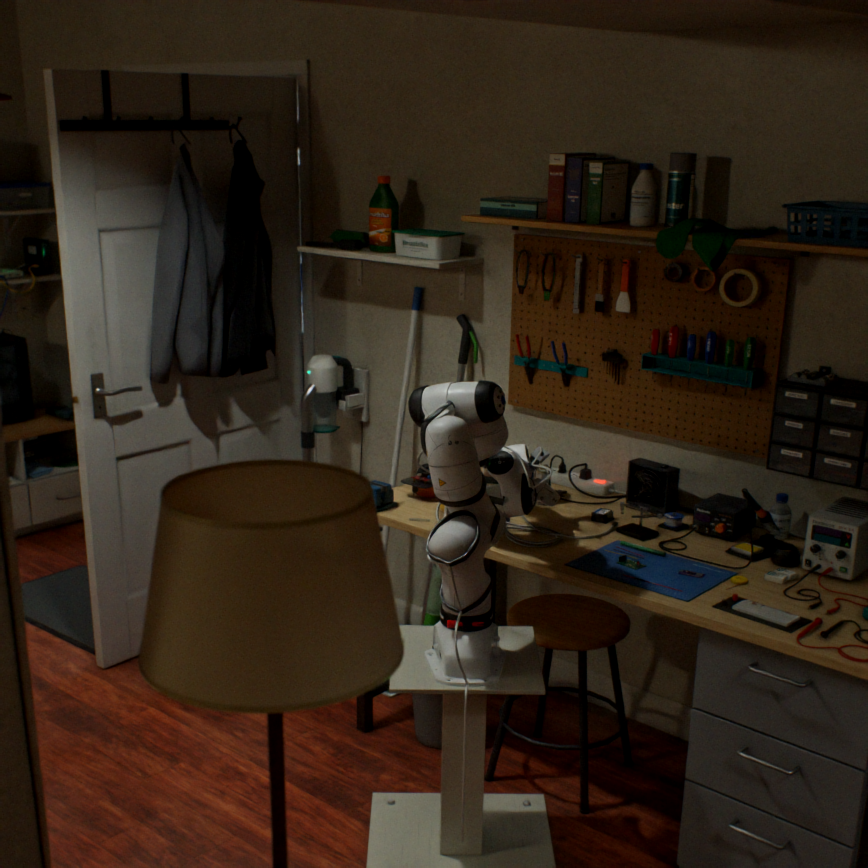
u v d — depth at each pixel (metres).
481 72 3.379
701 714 2.633
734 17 2.550
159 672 1.401
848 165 2.744
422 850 2.899
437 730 3.355
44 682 3.749
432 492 3.301
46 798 3.121
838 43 2.693
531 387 3.498
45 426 4.990
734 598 2.627
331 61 3.759
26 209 4.910
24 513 4.958
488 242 3.509
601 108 3.145
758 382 2.986
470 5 2.324
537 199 3.242
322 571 1.352
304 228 4.008
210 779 3.218
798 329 2.922
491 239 3.499
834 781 2.447
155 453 3.800
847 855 2.469
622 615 3.117
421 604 4.086
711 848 2.705
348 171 3.825
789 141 2.824
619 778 3.243
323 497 1.572
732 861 2.673
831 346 2.876
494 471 2.883
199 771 3.256
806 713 2.453
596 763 3.316
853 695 2.371
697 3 2.231
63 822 3.018
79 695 3.669
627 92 3.082
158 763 3.293
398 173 3.682
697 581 2.734
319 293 4.056
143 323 3.643
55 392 5.400
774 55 2.799
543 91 3.254
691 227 2.816
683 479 3.251
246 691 1.351
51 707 3.594
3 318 5.150
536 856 2.881
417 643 2.819
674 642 3.403
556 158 3.063
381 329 3.896
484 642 2.653
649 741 3.435
